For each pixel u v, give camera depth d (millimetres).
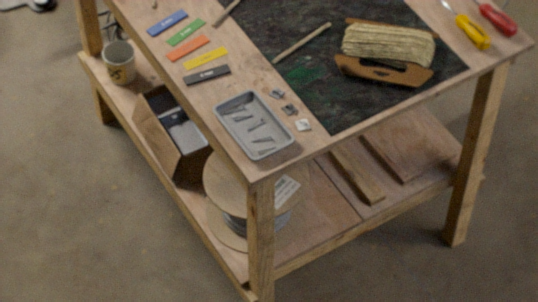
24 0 3567
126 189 3115
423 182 2753
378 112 2242
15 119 3276
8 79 3375
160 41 2369
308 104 2256
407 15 2413
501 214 3055
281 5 2433
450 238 2966
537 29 3495
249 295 2576
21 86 3357
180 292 2907
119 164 3170
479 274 2935
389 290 2907
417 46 2317
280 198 2541
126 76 2932
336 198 2724
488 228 3026
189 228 3032
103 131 3246
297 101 2263
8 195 3104
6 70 3398
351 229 2684
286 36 2375
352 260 2965
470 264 2955
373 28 2356
